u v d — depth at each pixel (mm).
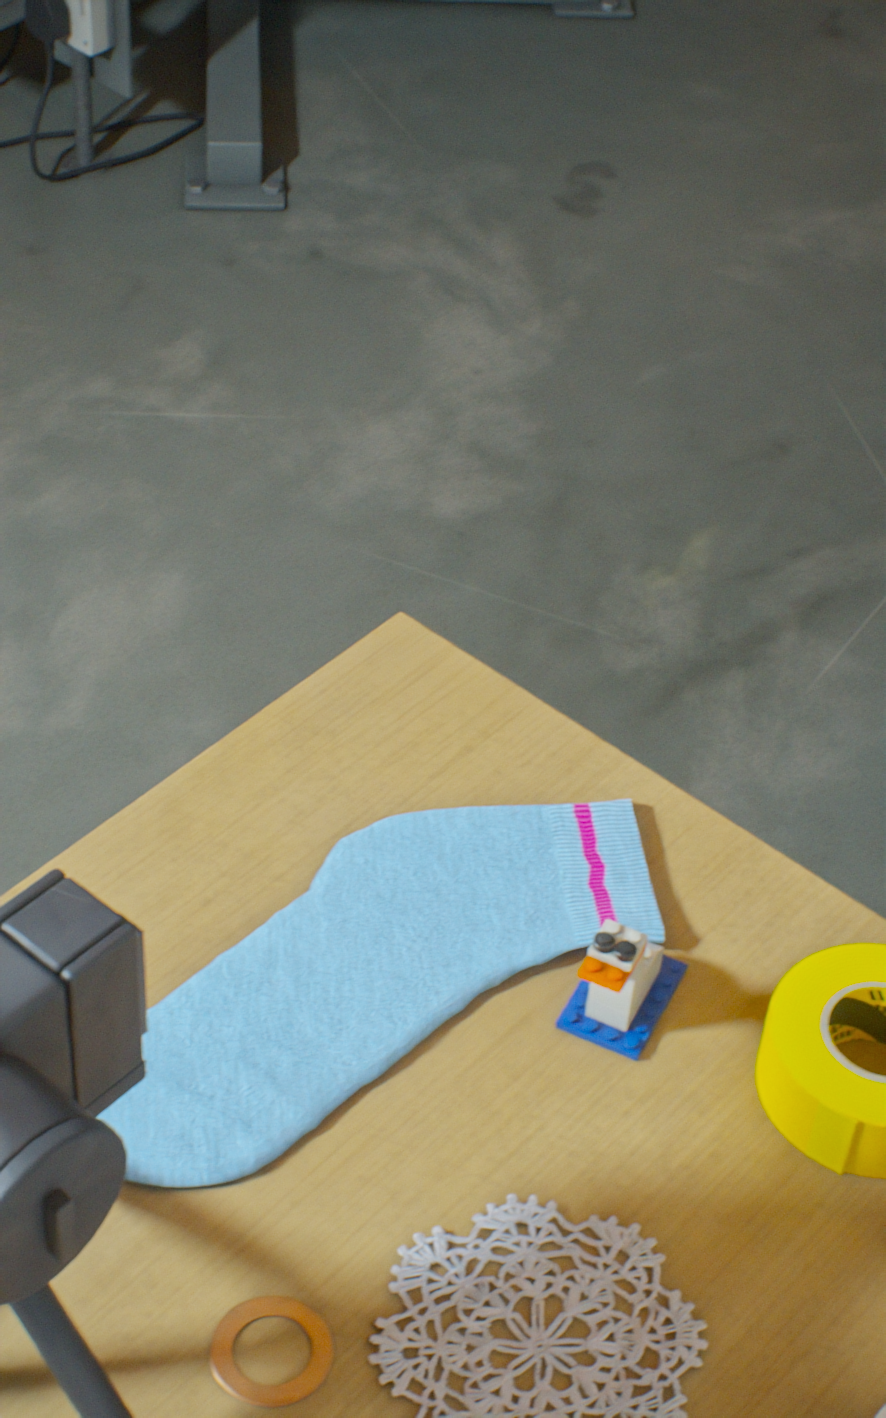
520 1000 873
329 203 2691
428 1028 856
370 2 3023
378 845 914
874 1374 773
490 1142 828
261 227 2649
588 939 885
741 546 2310
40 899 671
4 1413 745
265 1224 799
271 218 2663
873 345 2559
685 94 2908
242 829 925
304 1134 822
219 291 2558
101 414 2396
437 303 2566
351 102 2848
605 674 2171
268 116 2815
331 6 3009
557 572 2267
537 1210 806
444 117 2837
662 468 2388
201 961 877
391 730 968
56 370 2443
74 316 2511
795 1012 839
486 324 2544
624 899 901
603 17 3028
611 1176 821
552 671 2169
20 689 2112
